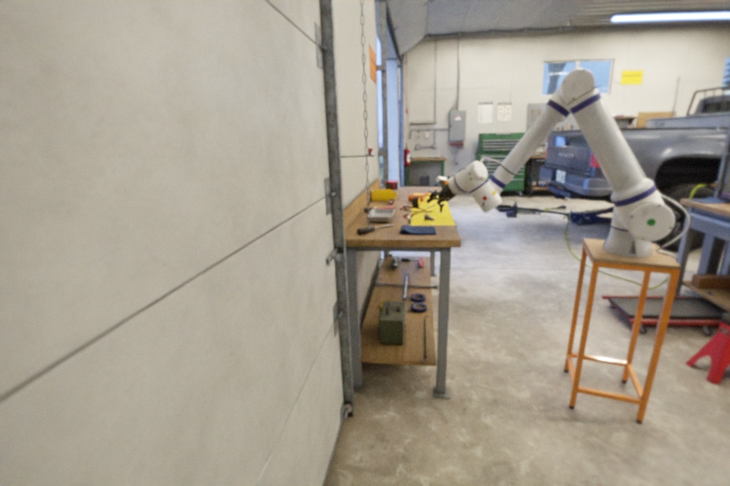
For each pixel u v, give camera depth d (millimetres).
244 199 753
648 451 1514
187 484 564
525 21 5407
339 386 1671
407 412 1820
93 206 398
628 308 2564
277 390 936
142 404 472
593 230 5098
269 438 885
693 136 3710
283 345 977
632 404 1793
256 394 814
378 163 3596
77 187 378
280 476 955
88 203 392
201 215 604
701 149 3706
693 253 3987
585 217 5409
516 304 2946
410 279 3033
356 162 2371
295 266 1068
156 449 496
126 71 440
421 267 3270
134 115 455
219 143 655
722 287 2595
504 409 1811
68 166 367
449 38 7803
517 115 8039
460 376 2082
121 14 428
